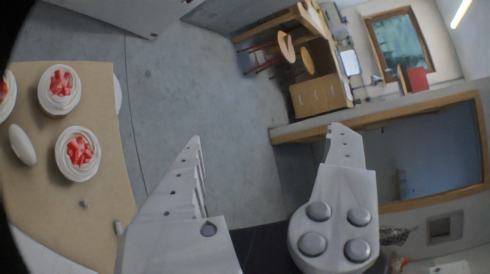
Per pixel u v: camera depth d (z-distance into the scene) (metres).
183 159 0.096
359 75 3.028
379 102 1.967
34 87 0.193
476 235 1.520
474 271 1.215
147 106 1.357
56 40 0.822
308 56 2.734
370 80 2.963
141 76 1.342
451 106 1.726
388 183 2.985
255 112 2.392
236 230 0.061
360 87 2.968
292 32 3.408
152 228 0.055
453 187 2.497
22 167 0.170
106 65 0.303
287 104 3.070
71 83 0.218
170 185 0.081
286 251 0.055
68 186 0.227
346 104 2.595
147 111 1.352
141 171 1.247
